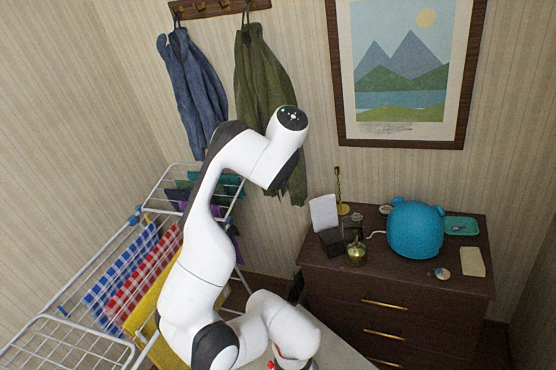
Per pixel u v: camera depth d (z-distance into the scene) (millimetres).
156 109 1652
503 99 1082
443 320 1267
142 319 1187
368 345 1579
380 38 1086
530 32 951
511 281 1541
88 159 1437
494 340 1720
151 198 1685
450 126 1184
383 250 1315
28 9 1183
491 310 1706
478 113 1136
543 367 1251
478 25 965
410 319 1336
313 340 882
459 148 1212
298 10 1132
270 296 990
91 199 1464
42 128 1255
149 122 1727
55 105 1293
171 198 1709
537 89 1032
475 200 1346
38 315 1221
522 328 1517
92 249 1486
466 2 950
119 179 1592
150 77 1539
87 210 1450
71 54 1336
